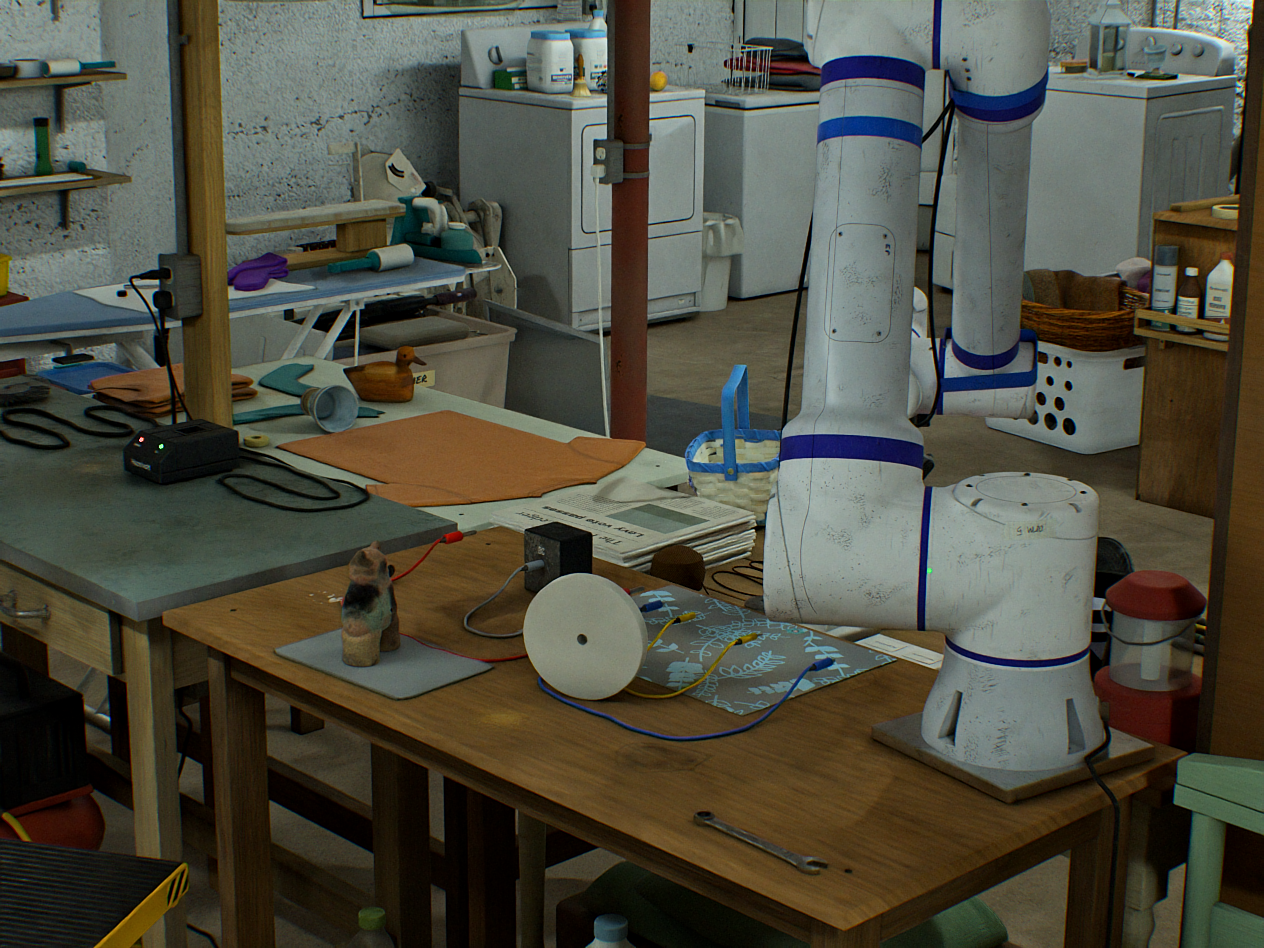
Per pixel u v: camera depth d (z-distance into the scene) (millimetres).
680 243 8903
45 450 3719
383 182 8328
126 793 4076
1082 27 9834
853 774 2442
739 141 9279
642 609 2825
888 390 2454
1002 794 2368
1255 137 2363
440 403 4308
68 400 4056
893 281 2466
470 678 2715
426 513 3386
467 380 6782
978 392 2902
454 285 8564
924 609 2412
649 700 2650
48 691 3929
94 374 7145
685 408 7596
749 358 8400
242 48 8549
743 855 2242
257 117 8660
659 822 2317
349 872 4160
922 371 2909
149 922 2640
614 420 5609
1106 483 6776
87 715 4855
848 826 2311
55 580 3131
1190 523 6378
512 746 2510
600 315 5486
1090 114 8500
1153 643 2635
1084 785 2416
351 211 5186
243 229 5008
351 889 3634
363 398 4320
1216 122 8744
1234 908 2355
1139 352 7021
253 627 2884
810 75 9543
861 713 2615
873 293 2457
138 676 3080
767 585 2428
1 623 4275
